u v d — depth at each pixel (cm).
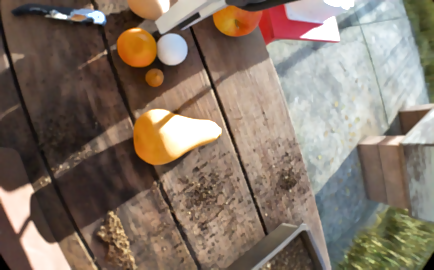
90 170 25.4
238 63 33.8
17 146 22.1
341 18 172.7
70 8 23.7
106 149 26.3
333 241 159.4
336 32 48.2
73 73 25.0
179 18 18.8
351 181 168.3
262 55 35.5
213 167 31.5
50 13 23.1
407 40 224.4
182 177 29.8
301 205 37.7
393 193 152.1
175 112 29.8
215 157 31.7
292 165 36.8
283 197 36.2
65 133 24.3
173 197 29.2
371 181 169.3
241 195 33.1
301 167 37.7
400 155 138.4
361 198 174.0
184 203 29.8
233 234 32.4
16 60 22.3
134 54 23.6
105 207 25.8
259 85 35.0
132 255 26.7
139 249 27.0
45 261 18.4
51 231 22.6
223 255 31.4
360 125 174.9
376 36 194.4
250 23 27.9
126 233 26.6
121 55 24.2
